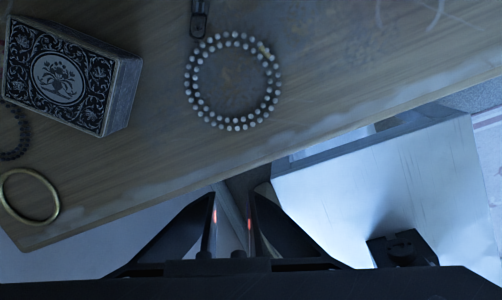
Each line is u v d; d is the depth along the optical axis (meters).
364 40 0.214
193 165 0.265
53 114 0.223
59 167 0.283
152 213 0.743
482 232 0.433
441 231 0.440
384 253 0.420
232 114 0.245
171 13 0.224
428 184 0.418
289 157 0.507
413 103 0.226
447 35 0.207
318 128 0.241
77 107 0.219
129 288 0.051
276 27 0.218
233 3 0.217
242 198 1.314
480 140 1.103
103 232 0.573
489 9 0.199
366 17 0.209
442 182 0.414
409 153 0.406
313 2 0.210
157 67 0.239
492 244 0.437
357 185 0.431
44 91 0.218
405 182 0.421
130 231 0.644
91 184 0.285
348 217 0.451
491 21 0.201
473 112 1.078
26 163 0.286
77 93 0.215
